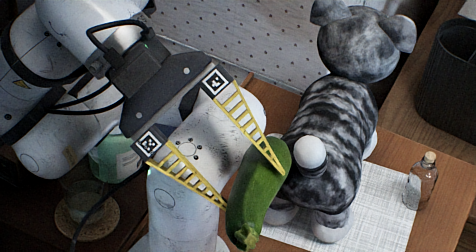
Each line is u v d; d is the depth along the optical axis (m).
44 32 0.881
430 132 1.706
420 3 2.202
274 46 1.432
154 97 0.848
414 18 2.207
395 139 1.361
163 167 0.882
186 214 0.939
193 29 1.479
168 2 1.458
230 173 0.957
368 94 1.199
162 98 0.849
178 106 1.031
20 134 1.000
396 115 1.723
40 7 0.826
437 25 1.915
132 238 1.177
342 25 1.159
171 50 1.537
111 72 0.796
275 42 1.425
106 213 1.361
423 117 1.722
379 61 1.165
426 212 1.278
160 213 0.951
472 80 1.593
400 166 1.328
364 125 1.171
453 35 1.678
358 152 1.145
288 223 1.233
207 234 0.989
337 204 1.125
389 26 1.149
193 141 0.928
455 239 1.253
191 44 1.506
